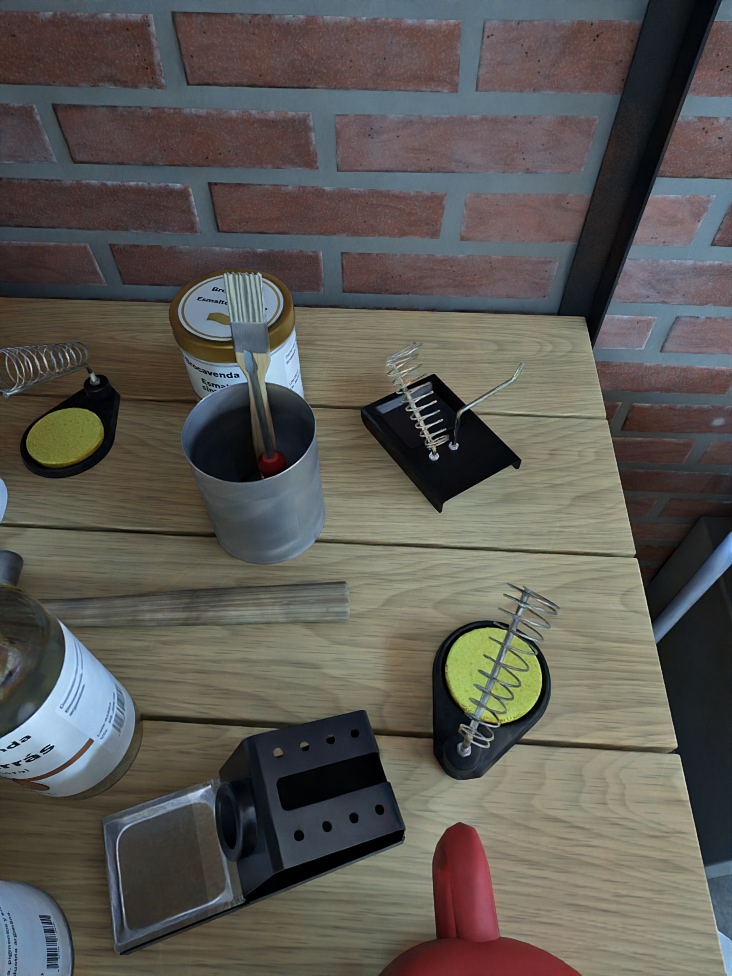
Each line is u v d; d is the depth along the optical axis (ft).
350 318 2.381
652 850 1.348
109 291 2.506
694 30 1.605
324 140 1.981
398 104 1.882
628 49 1.728
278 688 1.560
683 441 2.994
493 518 1.847
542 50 1.742
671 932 1.264
